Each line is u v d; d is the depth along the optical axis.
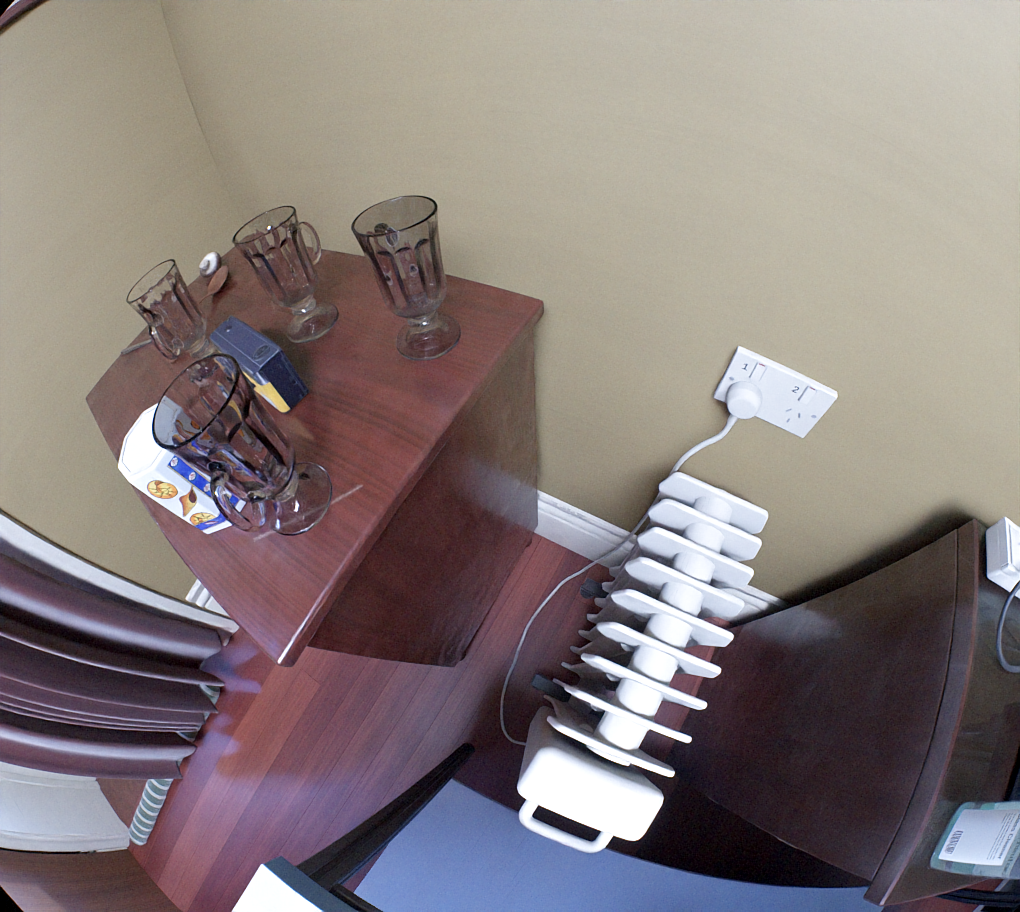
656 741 0.786
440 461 0.383
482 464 0.487
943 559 0.278
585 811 0.286
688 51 0.171
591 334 0.453
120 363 0.437
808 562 0.570
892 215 0.178
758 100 0.176
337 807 0.707
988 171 0.094
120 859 0.368
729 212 0.261
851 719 0.306
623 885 0.455
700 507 0.470
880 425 0.316
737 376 0.377
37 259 0.258
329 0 0.200
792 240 0.247
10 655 0.236
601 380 0.508
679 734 0.324
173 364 0.412
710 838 0.624
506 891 0.463
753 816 0.348
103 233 0.353
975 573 0.218
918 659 0.251
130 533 0.590
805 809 0.271
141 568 0.630
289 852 0.612
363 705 0.860
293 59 0.273
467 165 0.339
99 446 0.485
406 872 0.483
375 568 0.346
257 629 0.247
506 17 0.195
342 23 0.225
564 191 0.320
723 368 0.390
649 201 0.290
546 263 0.401
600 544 0.918
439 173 0.360
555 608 0.981
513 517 0.735
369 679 0.897
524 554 1.060
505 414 0.488
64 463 0.417
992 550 0.207
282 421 0.346
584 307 0.425
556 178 0.313
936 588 0.273
